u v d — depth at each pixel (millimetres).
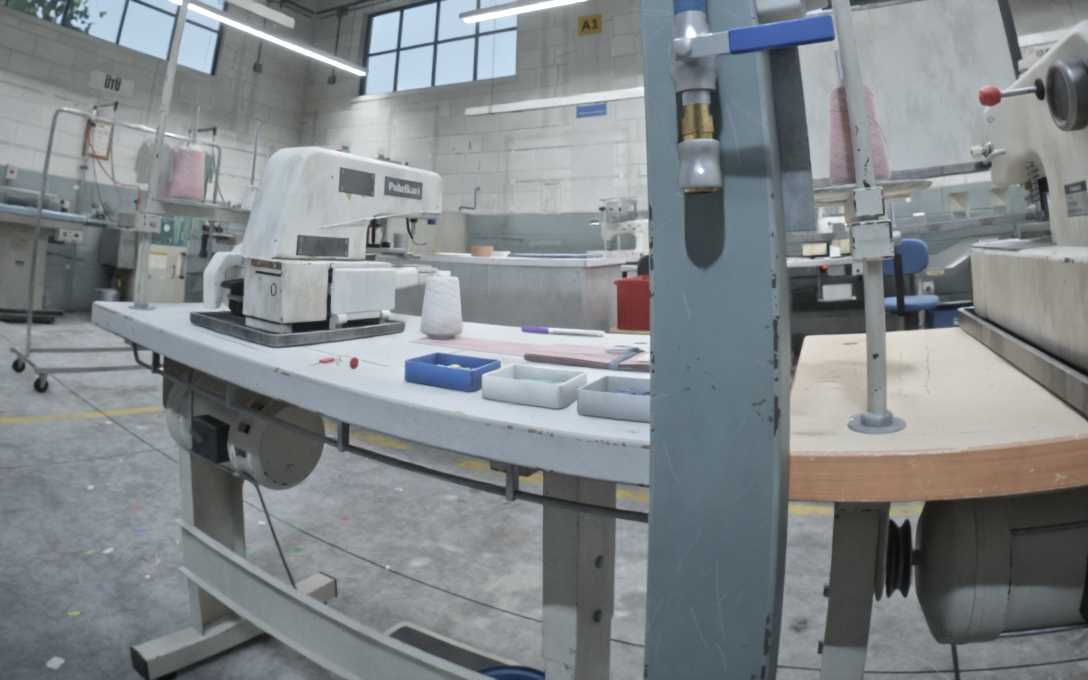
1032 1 3745
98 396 2134
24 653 531
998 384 417
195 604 744
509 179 5414
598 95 4509
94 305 814
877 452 326
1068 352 368
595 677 519
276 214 820
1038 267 453
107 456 1538
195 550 771
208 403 760
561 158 5239
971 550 325
